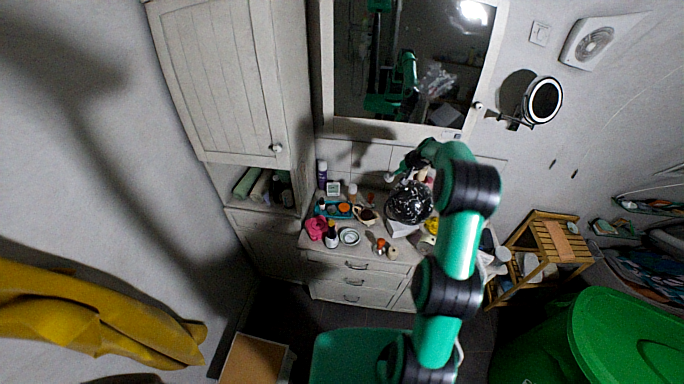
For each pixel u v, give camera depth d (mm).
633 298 681
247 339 1013
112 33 402
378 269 1075
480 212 290
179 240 824
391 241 1015
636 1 474
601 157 814
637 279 994
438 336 287
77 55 343
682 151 718
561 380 613
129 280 579
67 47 326
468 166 295
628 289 991
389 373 315
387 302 1376
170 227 771
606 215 1053
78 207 405
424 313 298
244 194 1081
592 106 678
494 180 279
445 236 308
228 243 1199
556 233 1050
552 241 1025
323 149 1155
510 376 899
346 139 1099
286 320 1489
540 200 1117
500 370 1018
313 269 1198
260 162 819
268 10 466
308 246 996
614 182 882
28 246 310
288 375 1124
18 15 283
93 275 444
